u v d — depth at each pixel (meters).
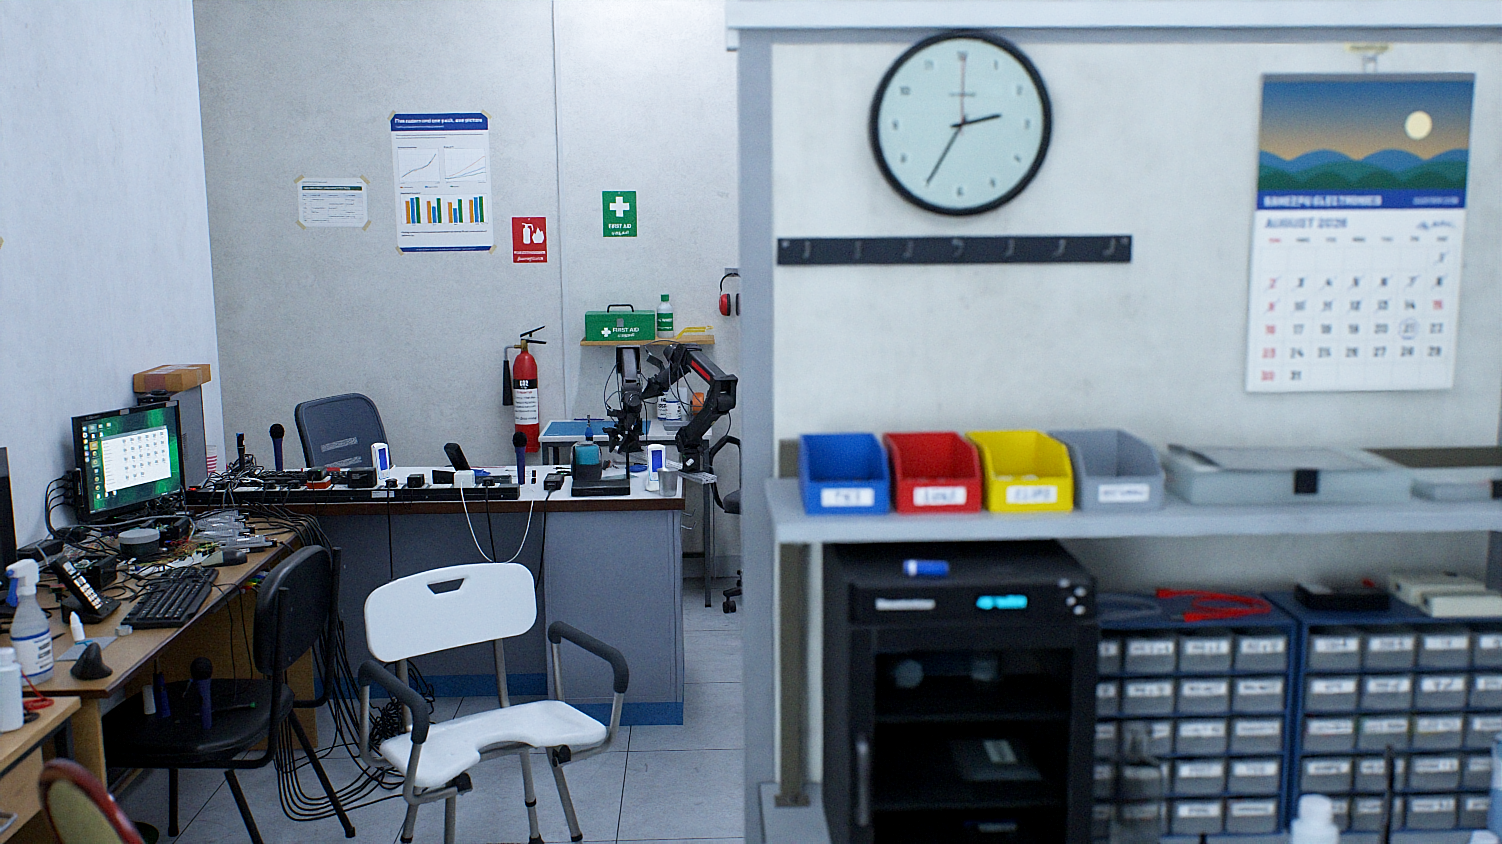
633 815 3.771
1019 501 1.637
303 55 5.746
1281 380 1.908
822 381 1.896
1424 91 1.853
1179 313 1.901
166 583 3.324
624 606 4.361
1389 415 1.938
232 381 5.961
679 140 5.867
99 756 2.718
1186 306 1.899
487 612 3.444
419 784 3.017
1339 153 1.862
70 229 3.933
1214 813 1.796
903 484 1.629
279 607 3.117
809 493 1.627
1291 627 1.764
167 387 4.347
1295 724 1.787
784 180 1.848
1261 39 1.839
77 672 2.720
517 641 4.673
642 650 4.388
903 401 1.906
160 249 4.591
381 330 5.950
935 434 1.780
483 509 4.261
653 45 5.797
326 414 5.144
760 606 1.942
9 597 2.651
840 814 1.628
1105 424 1.923
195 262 4.909
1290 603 1.835
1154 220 1.878
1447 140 1.865
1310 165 1.863
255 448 6.014
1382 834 1.724
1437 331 1.906
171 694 3.455
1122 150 1.860
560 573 4.334
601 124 5.843
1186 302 1.899
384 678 3.067
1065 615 1.523
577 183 5.880
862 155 1.847
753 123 1.830
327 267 5.896
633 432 4.773
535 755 4.188
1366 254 1.885
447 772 3.047
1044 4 1.804
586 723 3.316
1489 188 1.889
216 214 5.840
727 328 6.011
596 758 4.162
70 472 3.837
